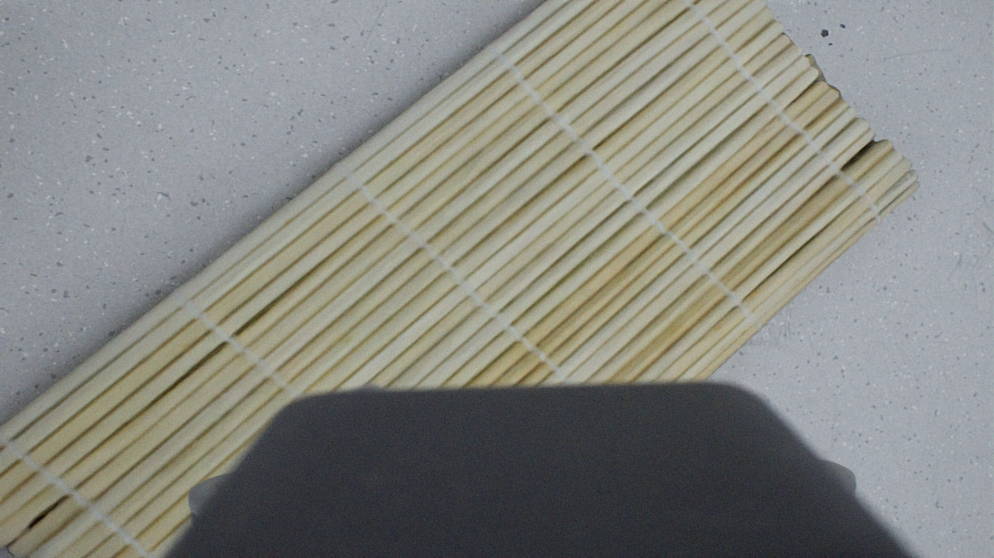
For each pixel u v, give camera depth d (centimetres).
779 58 28.9
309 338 24.9
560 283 27.2
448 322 26.2
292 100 25.5
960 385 32.3
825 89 29.5
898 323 31.5
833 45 30.4
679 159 28.1
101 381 23.3
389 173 25.3
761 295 28.7
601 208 27.4
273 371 24.7
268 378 24.7
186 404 24.1
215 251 25.0
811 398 30.6
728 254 28.6
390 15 26.2
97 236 24.2
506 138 26.4
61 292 24.0
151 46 24.4
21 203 23.6
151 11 24.4
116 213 24.3
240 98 25.1
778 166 29.0
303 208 24.8
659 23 27.6
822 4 30.2
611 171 27.4
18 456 22.8
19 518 22.9
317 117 25.7
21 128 23.6
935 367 32.0
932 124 31.6
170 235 24.7
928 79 31.5
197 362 24.2
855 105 30.7
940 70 31.6
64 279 24.0
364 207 25.3
